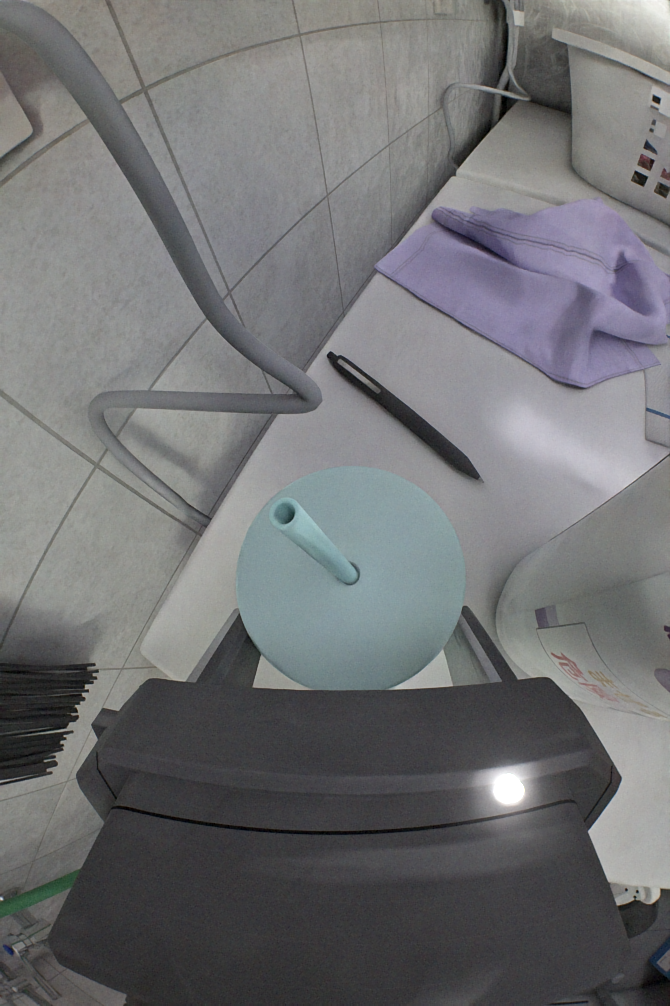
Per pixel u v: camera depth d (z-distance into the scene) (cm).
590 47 14.5
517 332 25.9
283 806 5.1
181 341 23.0
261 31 12.4
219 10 9.4
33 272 12.4
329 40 16.3
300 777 5.4
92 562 23.8
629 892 25.6
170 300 20.5
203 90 13.2
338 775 5.4
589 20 22.2
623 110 20.1
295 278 30.8
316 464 24.5
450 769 5.3
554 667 13.3
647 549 7.2
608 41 24.9
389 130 30.3
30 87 6.6
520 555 20.7
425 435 23.2
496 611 19.2
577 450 22.3
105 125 5.2
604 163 29.1
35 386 15.3
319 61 17.4
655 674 7.1
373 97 24.8
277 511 7.0
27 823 23.0
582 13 21.3
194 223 18.8
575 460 22.1
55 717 20.8
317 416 25.8
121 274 16.6
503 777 5.1
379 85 24.3
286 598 12.5
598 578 9.3
